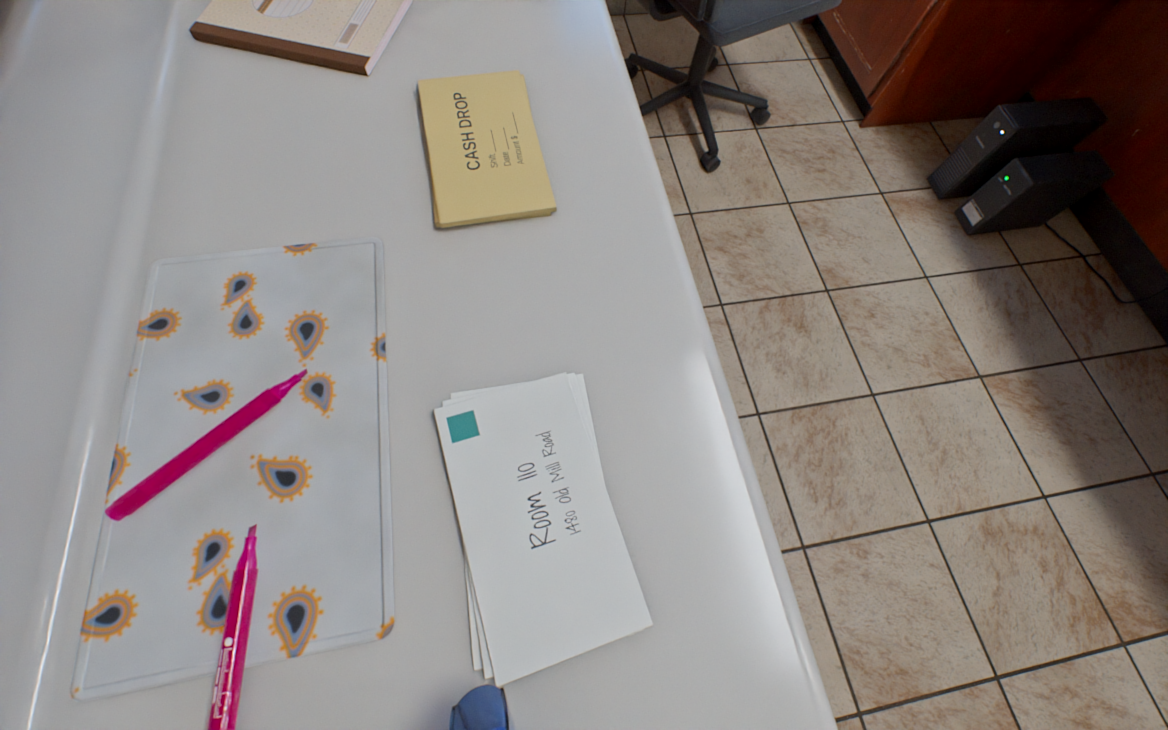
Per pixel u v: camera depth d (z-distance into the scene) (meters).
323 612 0.270
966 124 1.750
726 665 0.274
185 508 0.287
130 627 0.261
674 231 0.397
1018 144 1.394
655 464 0.317
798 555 1.121
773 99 1.735
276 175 0.390
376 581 0.278
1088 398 1.335
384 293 0.354
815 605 1.081
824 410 1.269
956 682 1.039
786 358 1.323
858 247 1.493
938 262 1.490
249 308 0.340
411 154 0.408
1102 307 1.463
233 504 0.289
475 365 0.336
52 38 0.318
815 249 1.478
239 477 0.295
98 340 0.318
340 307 0.345
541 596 0.276
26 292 0.276
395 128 0.418
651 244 0.387
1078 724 1.022
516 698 0.261
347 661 0.263
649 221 0.396
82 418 0.298
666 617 0.282
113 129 0.358
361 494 0.296
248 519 0.286
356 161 0.401
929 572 1.125
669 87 1.724
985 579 1.127
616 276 0.373
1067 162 1.364
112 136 0.356
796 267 1.447
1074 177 1.342
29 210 0.285
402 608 0.275
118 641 0.259
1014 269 1.498
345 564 0.280
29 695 0.245
